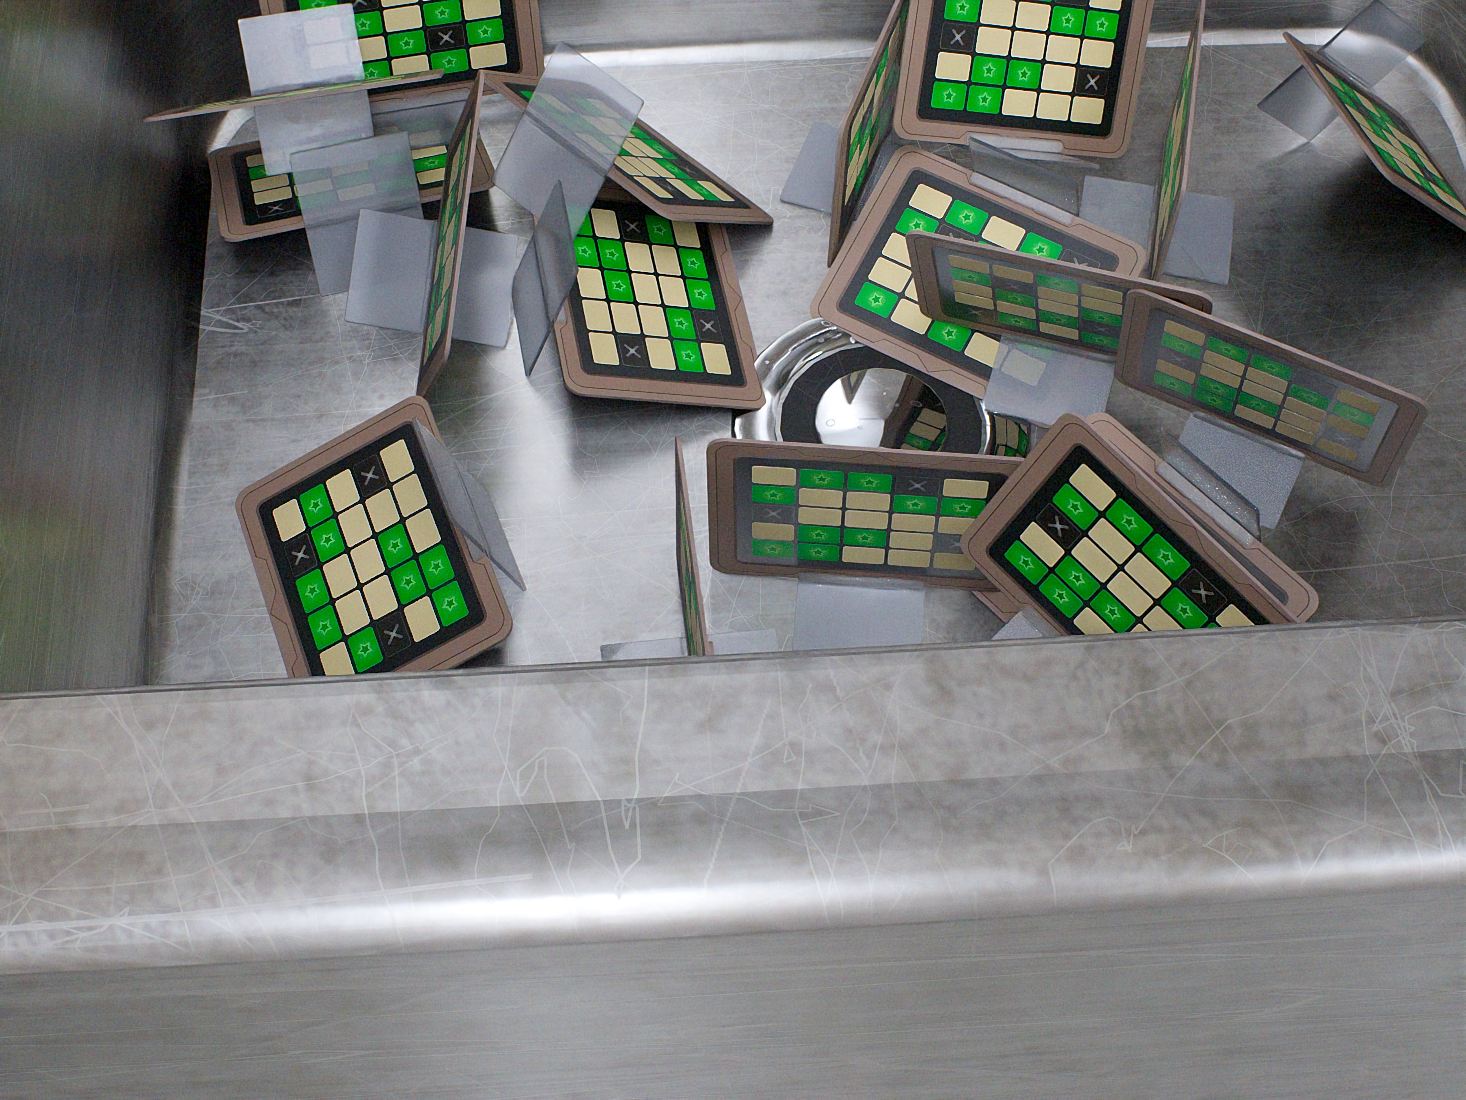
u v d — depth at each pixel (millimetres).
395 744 271
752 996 280
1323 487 639
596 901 259
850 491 577
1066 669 279
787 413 650
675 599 614
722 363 653
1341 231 694
